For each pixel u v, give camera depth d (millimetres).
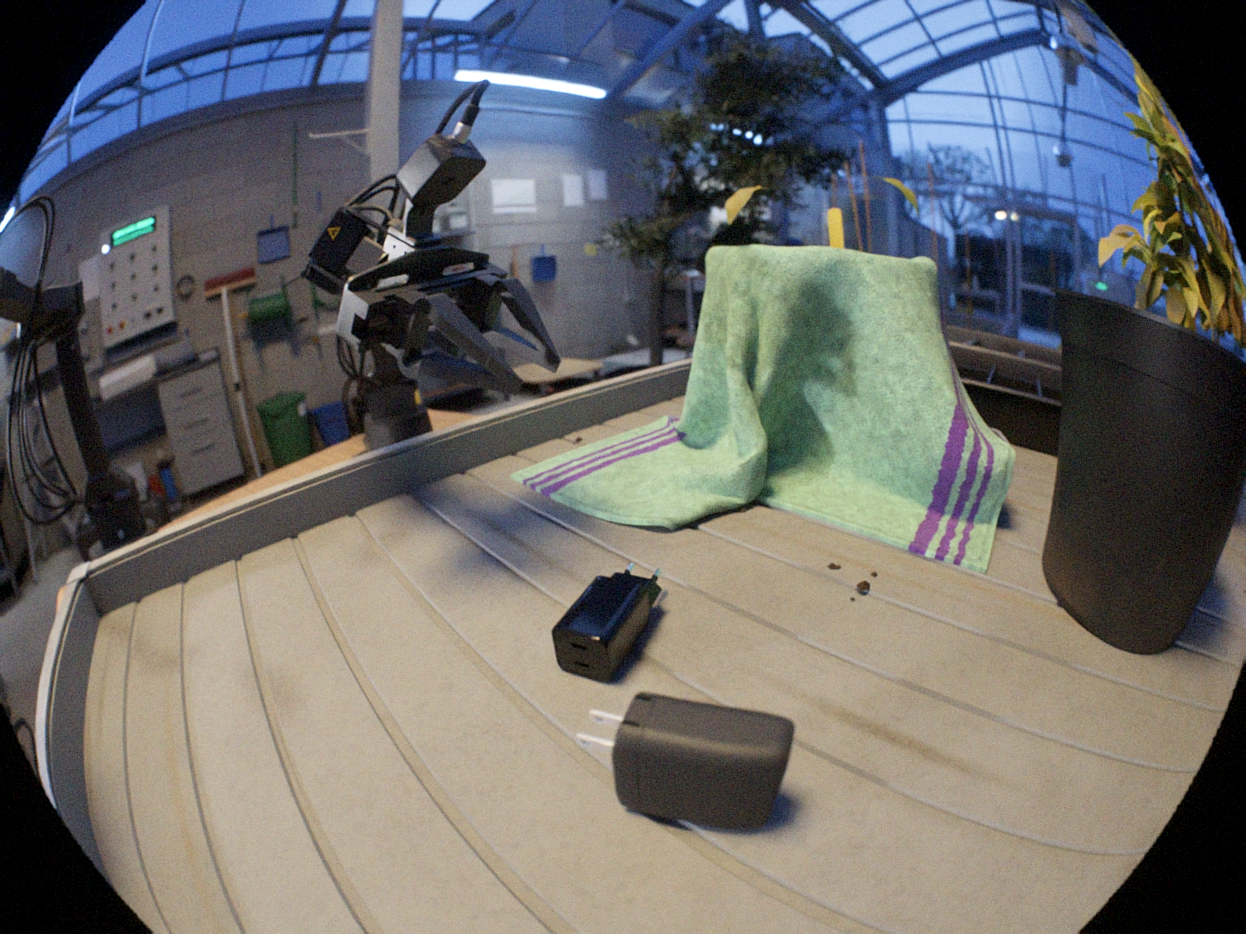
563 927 119
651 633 277
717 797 144
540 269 4214
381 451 463
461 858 145
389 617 296
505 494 468
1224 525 91
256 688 221
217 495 2442
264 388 2885
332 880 121
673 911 122
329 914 103
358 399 647
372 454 457
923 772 158
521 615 298
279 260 2708
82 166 1112
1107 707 137
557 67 3989
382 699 230
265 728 194
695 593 314
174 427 2100
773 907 117
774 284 378
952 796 140
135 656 217
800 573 316
